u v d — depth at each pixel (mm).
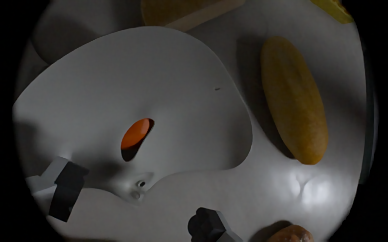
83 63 85
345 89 233
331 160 214
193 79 107
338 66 233
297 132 167
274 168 192
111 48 83
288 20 217
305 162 181
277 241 167
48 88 82
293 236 168
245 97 191
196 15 161
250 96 192
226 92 115
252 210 182
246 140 141
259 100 195
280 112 173
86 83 95
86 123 107
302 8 227
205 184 172
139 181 154
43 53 146
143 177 154
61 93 89
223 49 190
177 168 164
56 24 151
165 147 152
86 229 142
